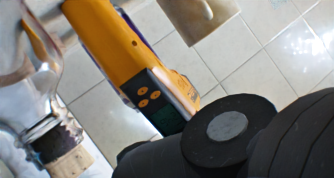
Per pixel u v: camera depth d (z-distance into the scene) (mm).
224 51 771
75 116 660
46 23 434
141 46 415
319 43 848
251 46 793
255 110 91
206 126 94
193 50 751
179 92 435
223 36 777
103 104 678
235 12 588
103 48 406
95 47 407
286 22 831
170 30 743
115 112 682
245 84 773
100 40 405
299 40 833
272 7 827
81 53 682
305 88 815
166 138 99
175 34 745
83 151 155
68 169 150
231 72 768
